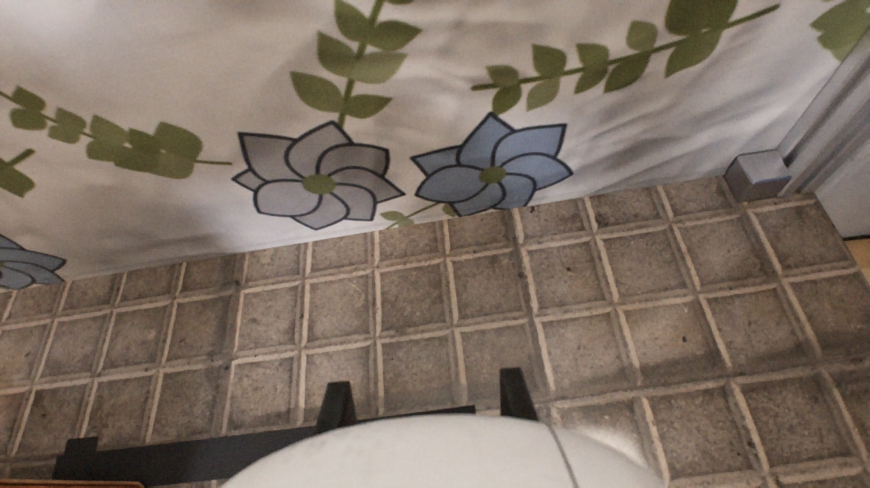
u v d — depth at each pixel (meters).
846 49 0.251
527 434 0.054
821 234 0.320
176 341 0.359
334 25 0.211
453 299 0.340
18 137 0.250
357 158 0.297
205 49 0.215
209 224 0.347
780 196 0.335
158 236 0.355
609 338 0.309
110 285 0.395
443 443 0.051
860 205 0.953
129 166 0.281
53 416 0.343
